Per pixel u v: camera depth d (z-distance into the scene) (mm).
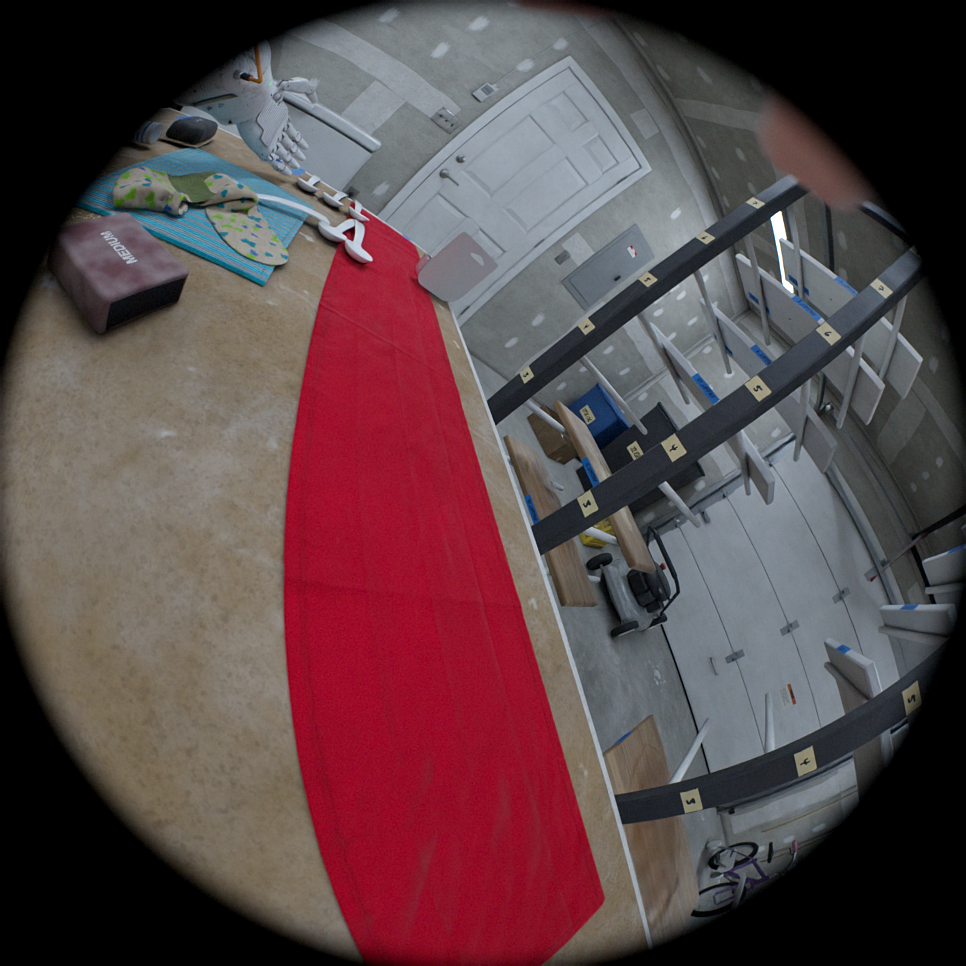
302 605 144
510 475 378
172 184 174
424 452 280
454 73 1127
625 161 1724
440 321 493
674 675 2549
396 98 1208
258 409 180
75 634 61
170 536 111
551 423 816
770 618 2239
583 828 166
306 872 69
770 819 1473
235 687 102
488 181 1796
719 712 2250
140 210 143
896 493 1655
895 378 392
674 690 2384
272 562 144
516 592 270
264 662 117
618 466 2999
